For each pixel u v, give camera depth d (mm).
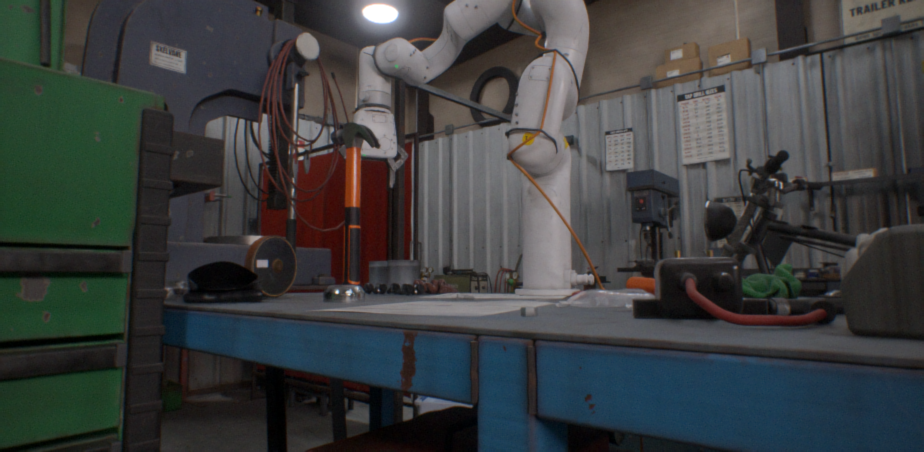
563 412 356
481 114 6089
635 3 5061
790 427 273
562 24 1064
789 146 4024
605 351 341
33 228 622
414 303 792
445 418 785
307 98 5809
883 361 252
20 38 1104
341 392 1528
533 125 993
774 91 4118
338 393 1520
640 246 4355
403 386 453
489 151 5872
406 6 5950
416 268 1337
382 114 1250
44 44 1069
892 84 3654
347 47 6286
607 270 4856
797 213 3957
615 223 4871
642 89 4739
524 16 1217
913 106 3571
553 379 363
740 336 334
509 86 5801
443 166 6292
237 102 1528
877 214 3648
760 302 463
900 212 3573
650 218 4005
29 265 591
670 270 466
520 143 1001
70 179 650
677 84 4579
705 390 301
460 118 6370
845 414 259
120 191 690
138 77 1296
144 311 694
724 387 295
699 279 460
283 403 1729
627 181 4115
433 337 436
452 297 1023
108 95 687
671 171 4581
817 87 3936
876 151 3681
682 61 4608
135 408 676
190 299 803
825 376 265
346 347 505
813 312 389
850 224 3720
